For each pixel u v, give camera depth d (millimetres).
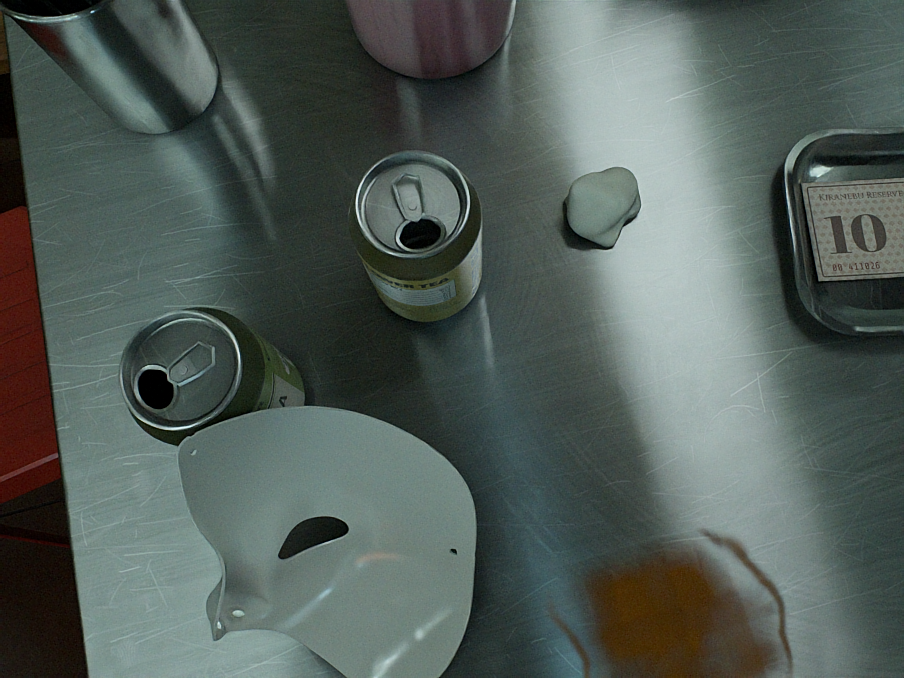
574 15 512
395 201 362
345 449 381
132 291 466
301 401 426
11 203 1296
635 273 465
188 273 469
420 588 405
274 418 356
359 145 490
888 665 407
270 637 415
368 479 388
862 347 451
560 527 427
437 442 440
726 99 494
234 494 365
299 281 467
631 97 496
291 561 385
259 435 358
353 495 396
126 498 435
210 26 514
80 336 459
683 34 507
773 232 470
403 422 444
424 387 449
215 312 355
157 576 423
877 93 494
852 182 475
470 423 443
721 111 492
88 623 417
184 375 340
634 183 451
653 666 407
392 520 396
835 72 498
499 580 420
